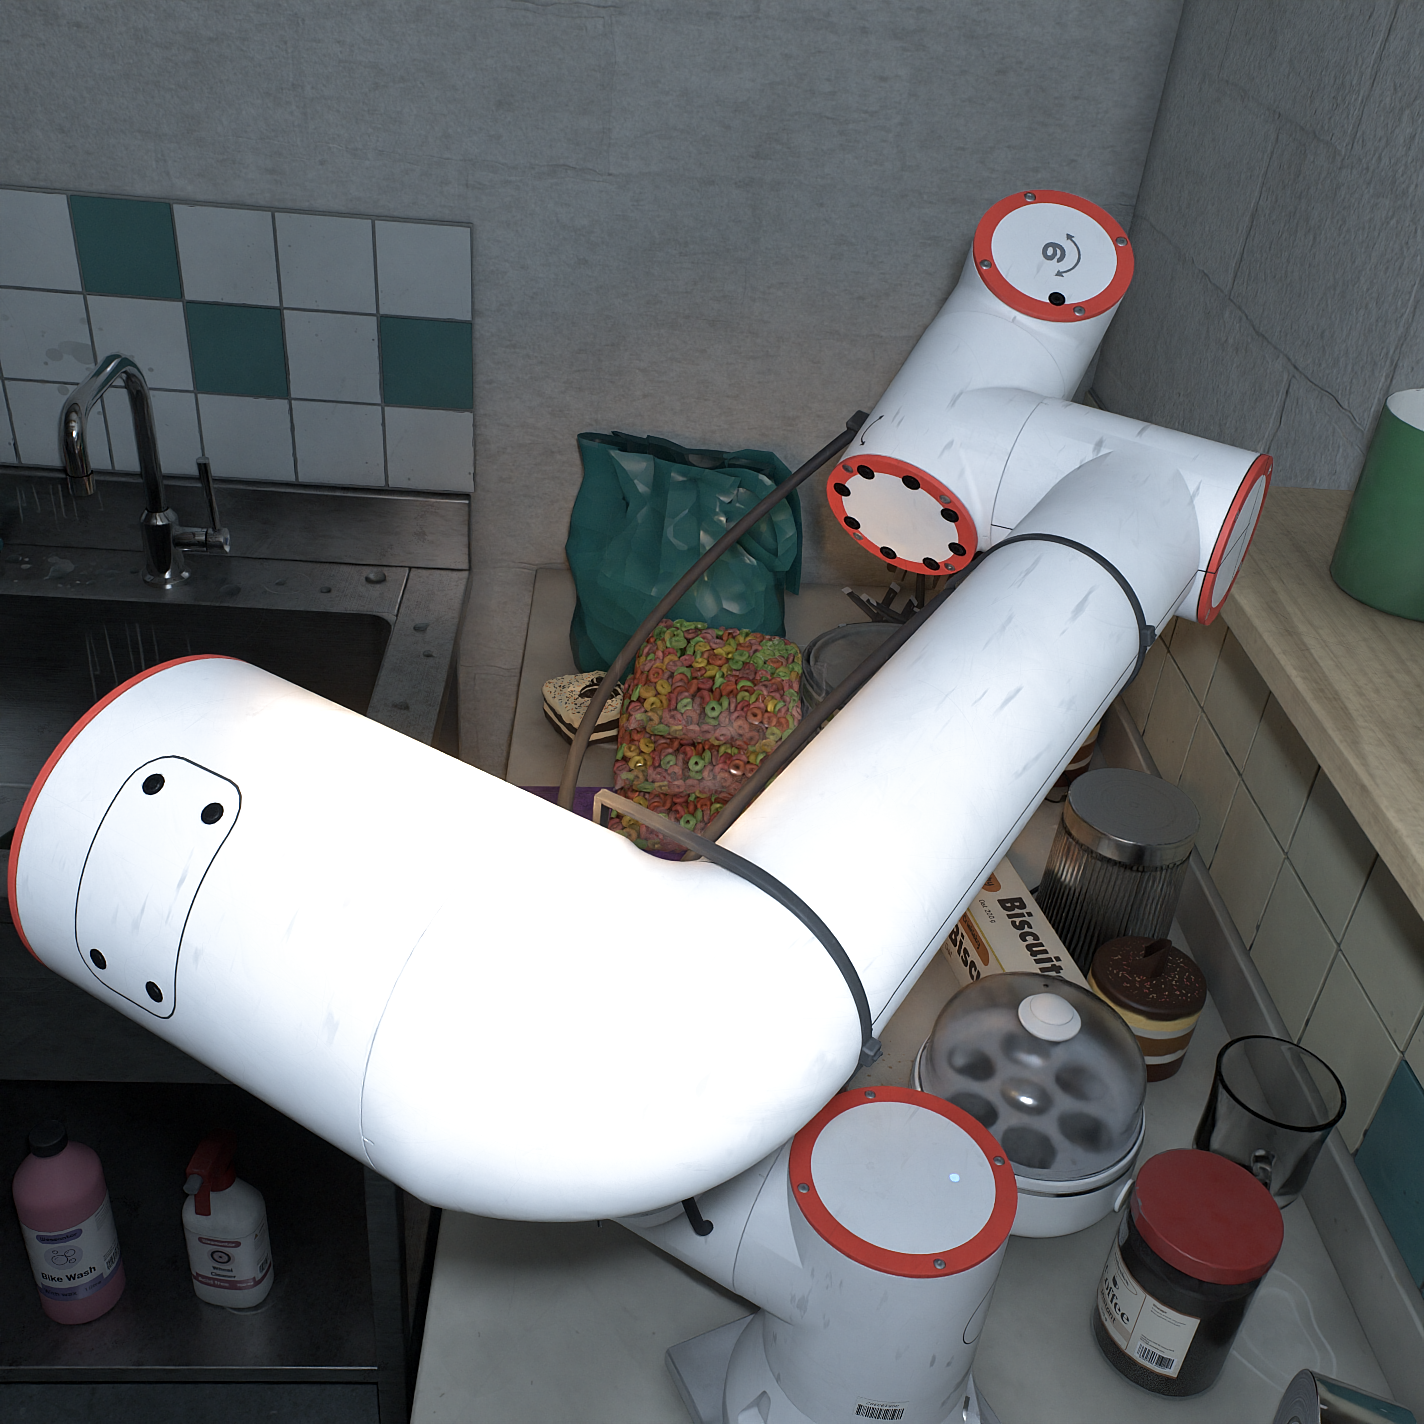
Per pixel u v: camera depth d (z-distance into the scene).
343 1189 1.784
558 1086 0.369
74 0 1.391
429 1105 0.372
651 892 0.396
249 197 1.492
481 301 1.557
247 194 1.490
